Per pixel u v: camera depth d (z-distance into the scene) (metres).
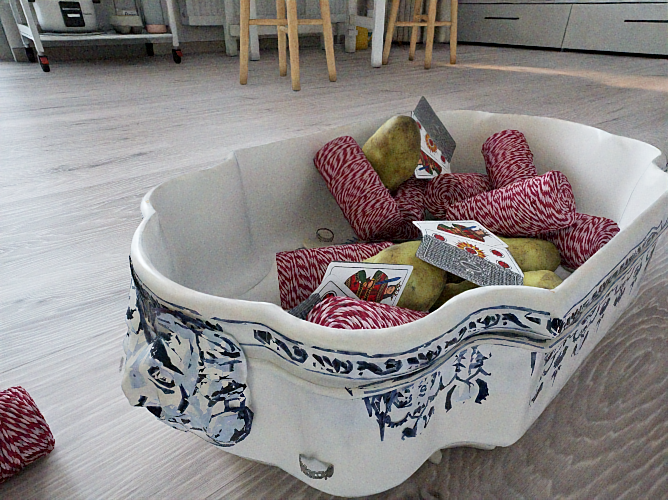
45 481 0.262
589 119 1.071
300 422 0.198
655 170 0.335
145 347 0.222
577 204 0.468
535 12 2.527
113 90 1.388
